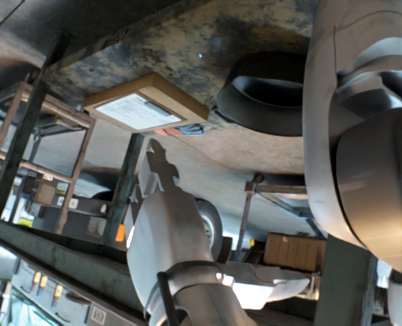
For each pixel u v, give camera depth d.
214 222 4.620
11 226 0.929
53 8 1.159
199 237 0.219
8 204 7.585
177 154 2.701
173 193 0.242
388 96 0.230
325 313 0.321
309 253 2.246
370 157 0.190
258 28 0.708
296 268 2.265
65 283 0.595
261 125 1.026
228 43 0.786
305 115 0.263
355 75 0.233
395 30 0.223
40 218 4.518
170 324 0.163
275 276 0.246
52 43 1.410
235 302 0.189
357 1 0.253
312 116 0.251
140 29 0.823
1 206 1.115
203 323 0.169
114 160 3.453
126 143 2.724
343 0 0.271
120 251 1.381
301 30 0.680
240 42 0.772
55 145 3.417
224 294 0.189
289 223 5.004
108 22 1.187
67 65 1.081
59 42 1.292
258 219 5.285
